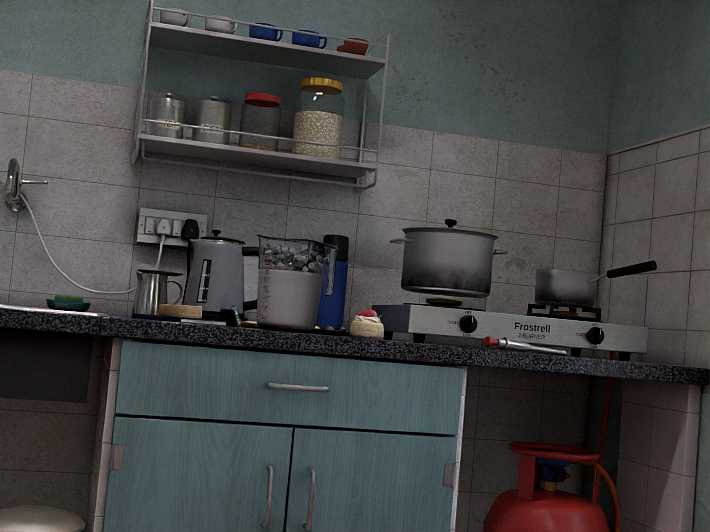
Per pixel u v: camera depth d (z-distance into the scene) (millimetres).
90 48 2714
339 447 2244
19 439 2623
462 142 2961
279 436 2211
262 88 2829
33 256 2647
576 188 3049
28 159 2653
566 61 3068
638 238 2866
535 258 3007
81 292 2675
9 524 2224
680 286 2643
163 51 2763
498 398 2962
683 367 2457
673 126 2752
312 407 2232
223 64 2804
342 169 2738
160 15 2646
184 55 2777
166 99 2602
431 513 2292
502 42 3018
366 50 2742
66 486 2648
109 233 2698
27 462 2626
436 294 2677
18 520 2234
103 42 2724
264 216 2806
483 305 2960
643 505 2634
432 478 2296
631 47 3014
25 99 2656
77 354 2182
